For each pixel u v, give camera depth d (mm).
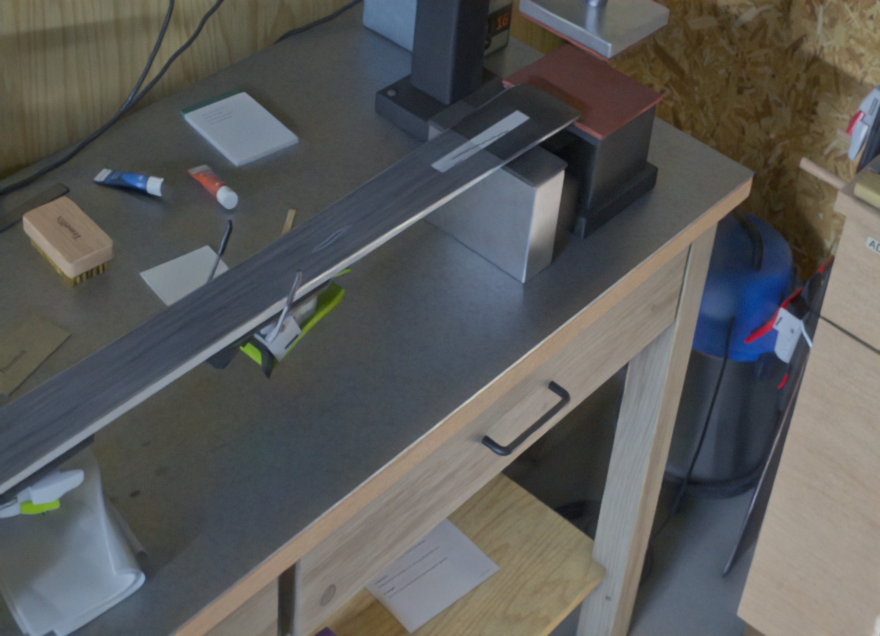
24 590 1424
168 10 1981
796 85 2818
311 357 1731
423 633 2371
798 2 2744
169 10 1981
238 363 1710
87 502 1501
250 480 1574
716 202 2056
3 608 1410
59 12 1918
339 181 2003
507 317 1821
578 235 1956
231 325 1525
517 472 2963
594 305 1871
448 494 1828
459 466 1820
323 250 1634
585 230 1948
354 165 2035
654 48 3021
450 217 1919
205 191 1956
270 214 1932
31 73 1924
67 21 1936
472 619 2402
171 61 2035
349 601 2405
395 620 2385
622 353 2081
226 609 1475
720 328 2670
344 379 1708
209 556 1489
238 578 1472
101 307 1760
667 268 2083
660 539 2862
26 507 1385
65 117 2007
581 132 1911
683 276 2154
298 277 1536
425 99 2121
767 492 2719
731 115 2951
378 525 1717
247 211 1932
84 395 1426
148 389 1448
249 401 1665
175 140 2040
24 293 1765
